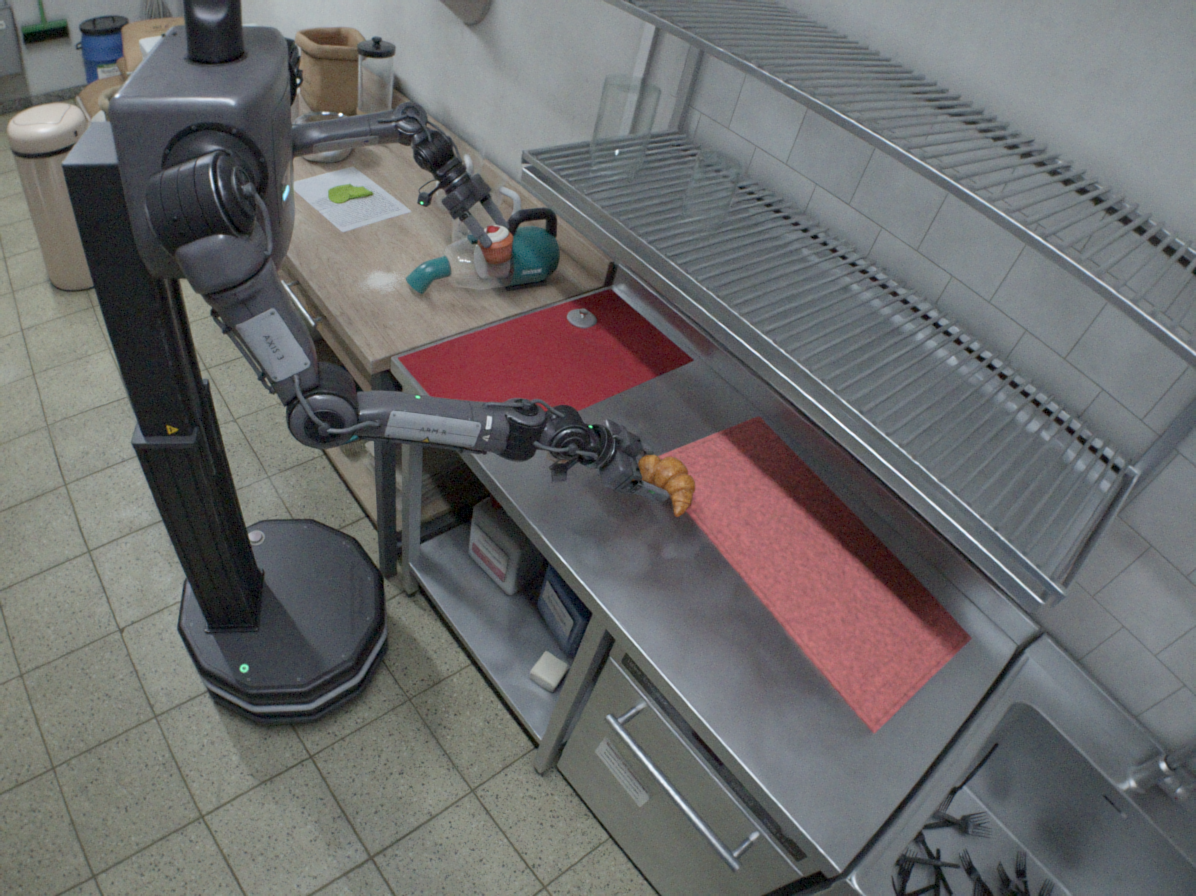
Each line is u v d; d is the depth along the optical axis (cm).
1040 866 121.7
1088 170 88.9
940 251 110.9
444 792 170.4
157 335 98.9
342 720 177.0
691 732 113.5
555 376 146.6
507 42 172.5
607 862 166.5
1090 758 108.9
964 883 117.7
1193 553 94.2
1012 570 83.6
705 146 139.1
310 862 151.7
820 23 110.8
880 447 94.2
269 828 154.5
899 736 106.2
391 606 202.4
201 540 134.1
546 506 123.6
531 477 127.3
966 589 128.2
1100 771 107.6
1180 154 78.5
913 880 117.0
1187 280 83.2
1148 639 104.0
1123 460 97.0
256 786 160.4
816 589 122.5
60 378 230.5
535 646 181.7
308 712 165.5
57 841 137.9
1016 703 115.0
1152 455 94.0
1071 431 104.4
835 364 105.1
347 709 179.3
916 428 98.8
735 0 106.3
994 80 93.8
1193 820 102.7
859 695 109.6
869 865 91.1
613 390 147.3
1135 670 107.4
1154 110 78.8
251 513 212.7
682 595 116.8
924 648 118.3
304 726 173.5
